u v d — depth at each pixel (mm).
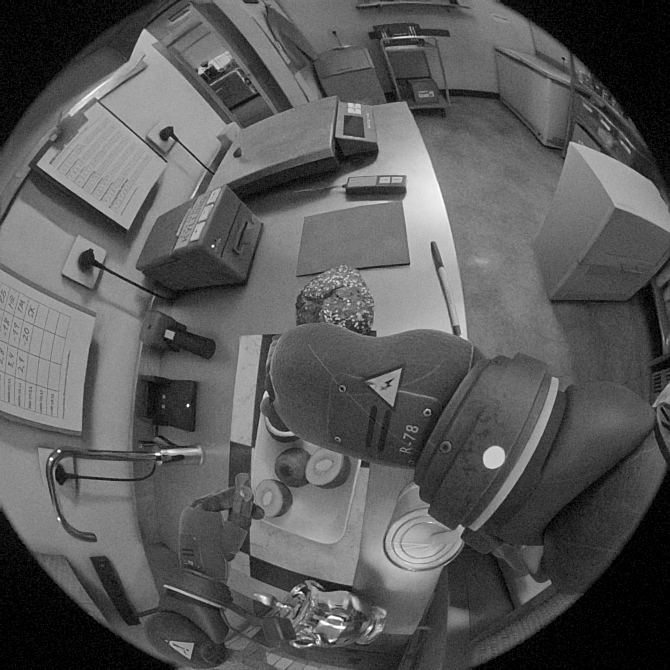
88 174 251
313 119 451
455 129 1492
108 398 362
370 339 93
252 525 303
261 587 258
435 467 58
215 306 463
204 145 583
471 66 1157
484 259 1154
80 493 228
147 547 317
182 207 397
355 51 1153
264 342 390
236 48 866
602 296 745
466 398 60
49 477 110
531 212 1092
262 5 533
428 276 329
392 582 208
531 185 1124
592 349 767
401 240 355
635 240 311
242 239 409
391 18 828
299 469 279
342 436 94
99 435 322
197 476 368
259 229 462
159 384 447
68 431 236
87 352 303
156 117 386
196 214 360
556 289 853
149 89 316
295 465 281
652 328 487
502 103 1407
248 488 206
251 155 482
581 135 617
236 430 363
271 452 324
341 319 323
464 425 56
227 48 814
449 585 495
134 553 276
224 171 504
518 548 243
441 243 335
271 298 415
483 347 1046
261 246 464
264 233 474
